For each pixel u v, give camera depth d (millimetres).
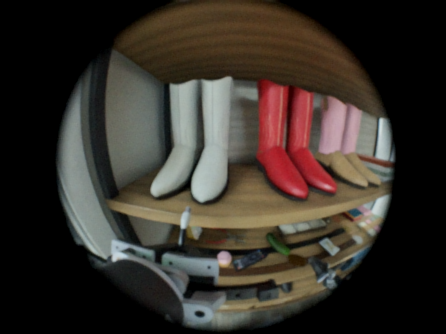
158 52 209
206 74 379
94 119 137
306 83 362
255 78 403
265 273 319
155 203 202
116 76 193
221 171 271
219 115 310
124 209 186
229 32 168
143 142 370
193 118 340
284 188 236
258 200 227
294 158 338
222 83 279
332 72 230
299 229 524
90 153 163
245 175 376
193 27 147
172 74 348
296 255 369
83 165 140
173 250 102
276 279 287
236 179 342
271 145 334
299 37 147
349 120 305
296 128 330
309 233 483
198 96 335
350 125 306
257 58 265
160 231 451
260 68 322
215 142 331
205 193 206
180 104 298
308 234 478
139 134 344
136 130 326
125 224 215
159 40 166
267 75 365
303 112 299
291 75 331
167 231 516
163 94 461
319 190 231
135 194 225
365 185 204
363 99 299
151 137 419
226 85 290
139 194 227
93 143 150
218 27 153
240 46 218
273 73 343
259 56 254
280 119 305
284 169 265
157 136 464
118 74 197
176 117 313
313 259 241
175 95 289
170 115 477
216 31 165
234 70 350
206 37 183
